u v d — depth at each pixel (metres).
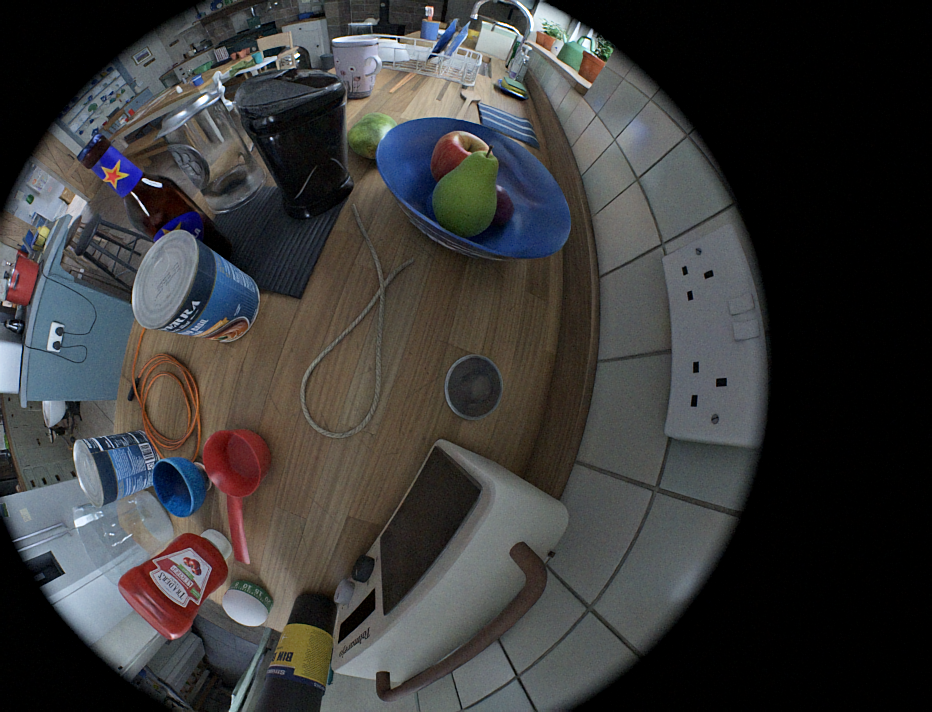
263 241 0.253
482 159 0.136
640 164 0.081
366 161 0.270
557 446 0.195
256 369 0.245
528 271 0.254
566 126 0.208
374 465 0.236
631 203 0.117
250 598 0.188
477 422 0.239
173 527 0.225
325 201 0.241
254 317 0.245
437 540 0.121
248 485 0.215
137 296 0.139
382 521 0.230
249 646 0.938
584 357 0.191
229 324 0.209
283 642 0.125
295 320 0.249
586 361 0.186
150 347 0.248
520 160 0.196
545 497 0.112
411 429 0.239
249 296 0.224
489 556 0.095
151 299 0.139
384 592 0.129
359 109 0.287
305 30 0.812
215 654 0.878
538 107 0.285
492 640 0.056
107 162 0.054
